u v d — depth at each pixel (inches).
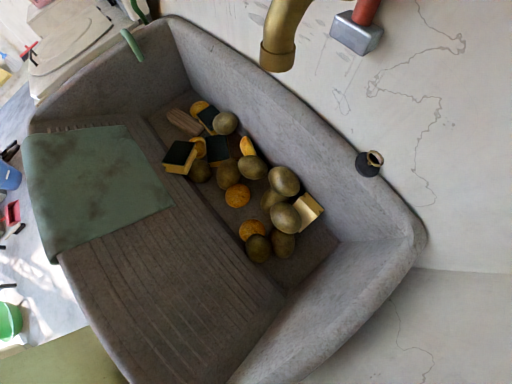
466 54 4.30
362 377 9.59
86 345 26.64
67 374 19.07
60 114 17.20
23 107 60.38
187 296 14.49
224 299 15.86
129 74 20.49
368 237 16.25
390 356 9.52
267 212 22.19
